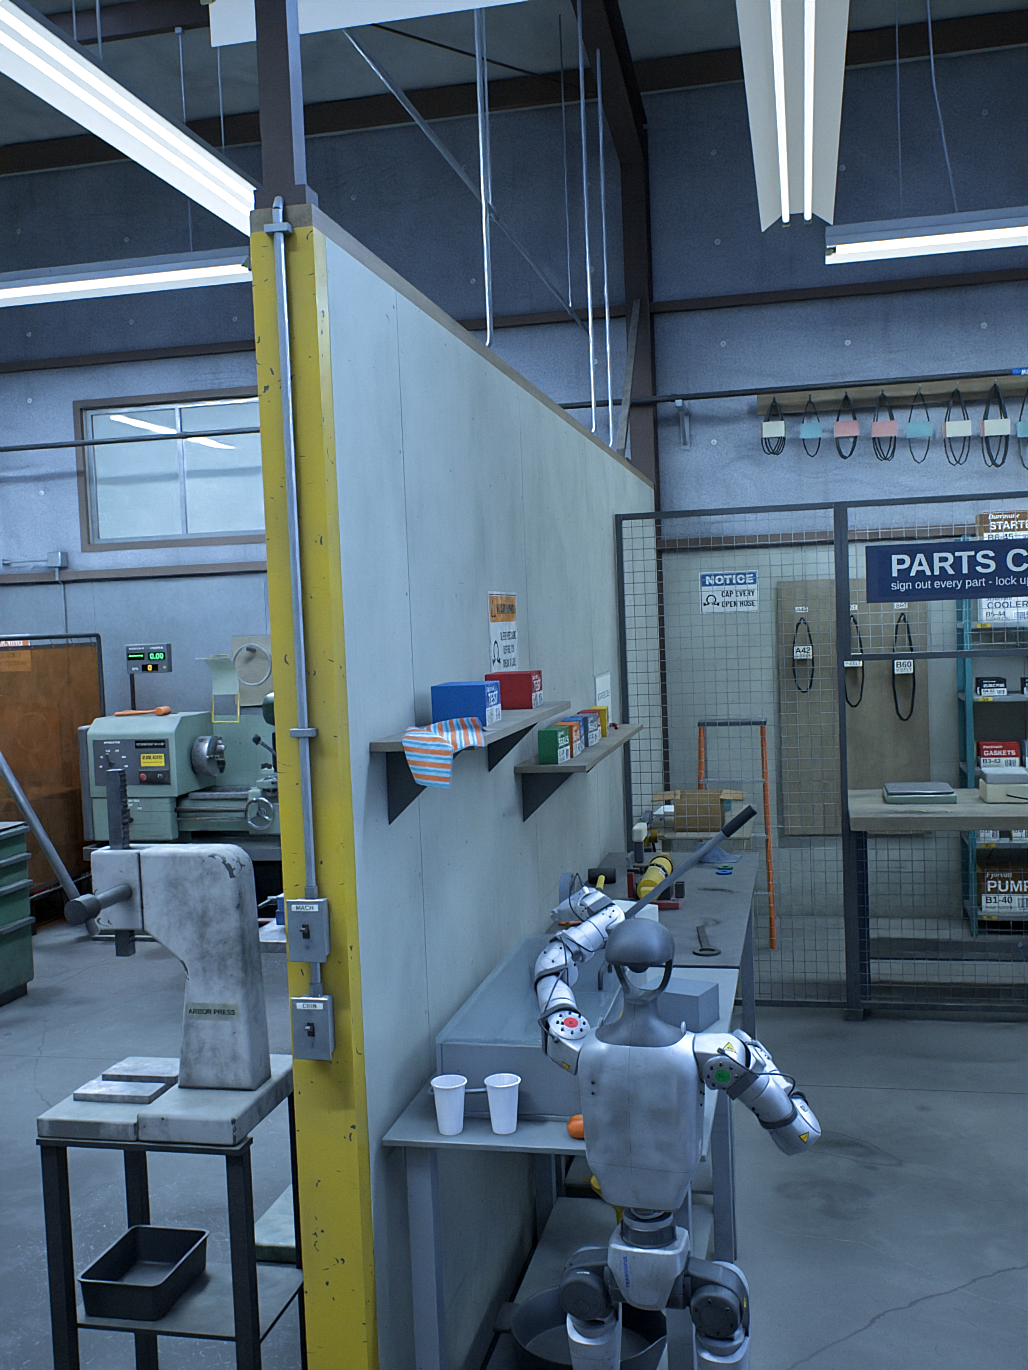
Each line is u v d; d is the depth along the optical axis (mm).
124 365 8459
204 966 2881
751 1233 3832
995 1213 3895
